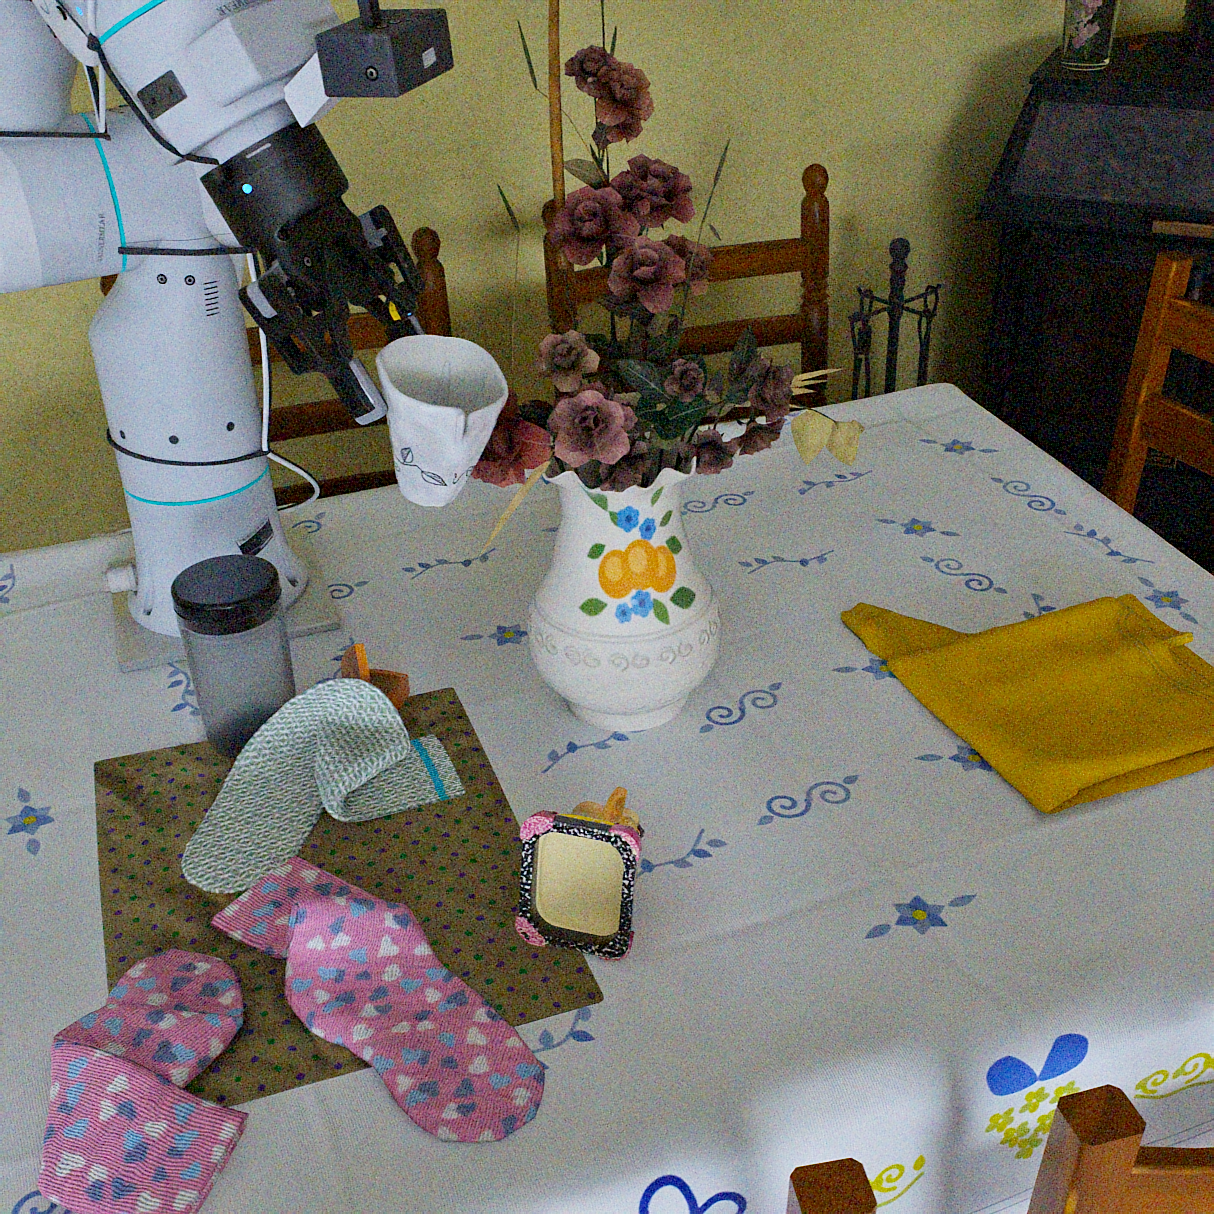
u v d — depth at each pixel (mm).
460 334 2310
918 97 2569
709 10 2287
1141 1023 897
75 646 1296
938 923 971
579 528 1088
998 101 2666
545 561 1395
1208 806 1062
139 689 1236
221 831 1069
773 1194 837
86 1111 827
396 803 1088
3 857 1058
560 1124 843
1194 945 942
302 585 1339
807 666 1231
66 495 2099
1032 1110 895
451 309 2283
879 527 1429
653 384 994
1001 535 1408
